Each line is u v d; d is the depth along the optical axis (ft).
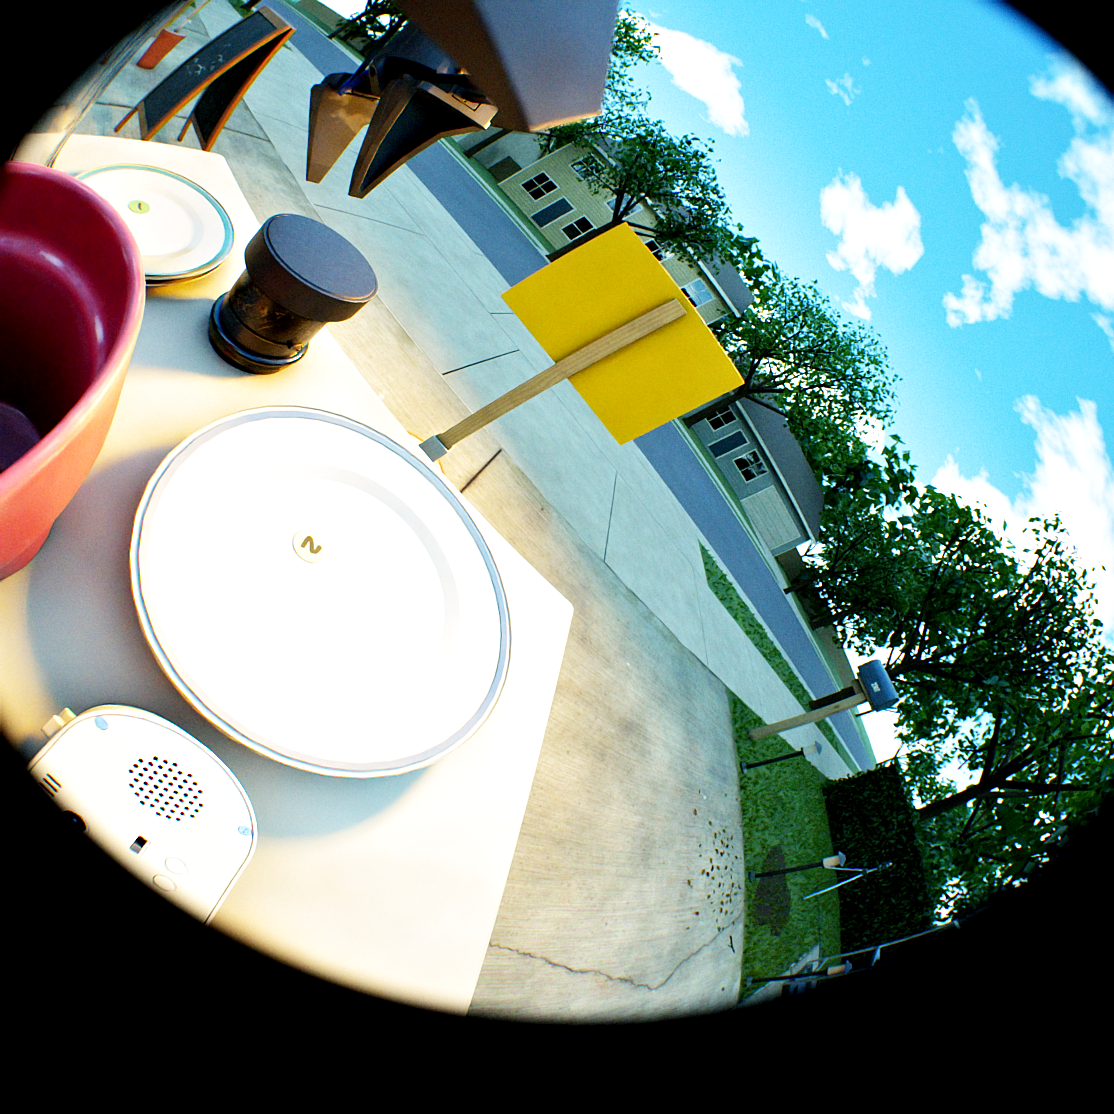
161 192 0.458
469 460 5.815
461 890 0.294
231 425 0.512
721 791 5.249
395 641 0.621
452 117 0.488
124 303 0.179
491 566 0.939
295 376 0.822
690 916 1.956
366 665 0.537
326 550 0.613
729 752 6.674
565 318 2.547
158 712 0.218
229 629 0.364
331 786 0.346
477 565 0.914
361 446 0.798
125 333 0.170
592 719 4.309
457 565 0.870
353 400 0.977
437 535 0.876
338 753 0.355
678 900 2.223
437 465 3.374
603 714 4.552
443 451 2.938
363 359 4.849
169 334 0.513
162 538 0.331
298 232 0.580
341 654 0.511
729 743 6.983
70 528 0.234
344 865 0.225
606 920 1.528
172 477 0.380
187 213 0.555
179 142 2.309
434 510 0.905
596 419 13.845
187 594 0.331
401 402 5.132
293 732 0.329
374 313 5.629
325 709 0.405
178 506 0.376
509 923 1.116
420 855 0.328
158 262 0.463
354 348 4.782
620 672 5.608
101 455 0.324
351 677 0.497
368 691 0.501
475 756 0.608
